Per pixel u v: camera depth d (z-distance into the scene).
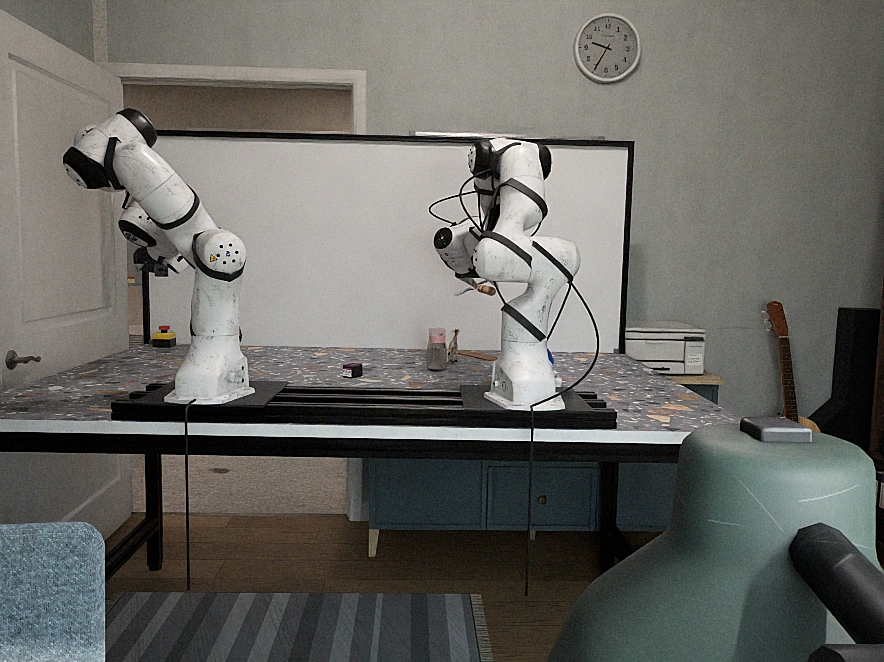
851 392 3.463
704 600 0.186
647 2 3.398
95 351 3.124
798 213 3.528
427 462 3.130
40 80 2.645
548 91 3.426
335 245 2.932
